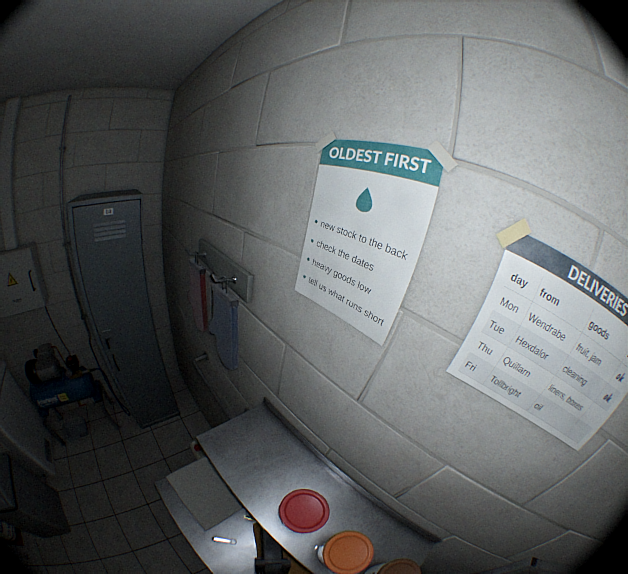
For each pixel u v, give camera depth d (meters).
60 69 0.273
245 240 0.584
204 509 0.531
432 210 0.250
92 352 1.279
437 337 0.279
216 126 0.615
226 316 0.610
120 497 0.792
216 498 0.589
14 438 0.373
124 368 1.127
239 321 0.701
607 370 0.079
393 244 0.302
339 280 0.384
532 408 0.167
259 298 0.585
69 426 1.037
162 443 1.344
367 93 0.264
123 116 0.846
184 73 0.756
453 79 0.169
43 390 0.776
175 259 1.195
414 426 0.320
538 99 0.097
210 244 0.744
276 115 0.412
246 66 0.448
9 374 0.593
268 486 0.436
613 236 0.073
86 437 1.060
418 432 0.314
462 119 0.185
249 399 0.793
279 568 0.266
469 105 0.170
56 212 0.797
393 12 0.163
